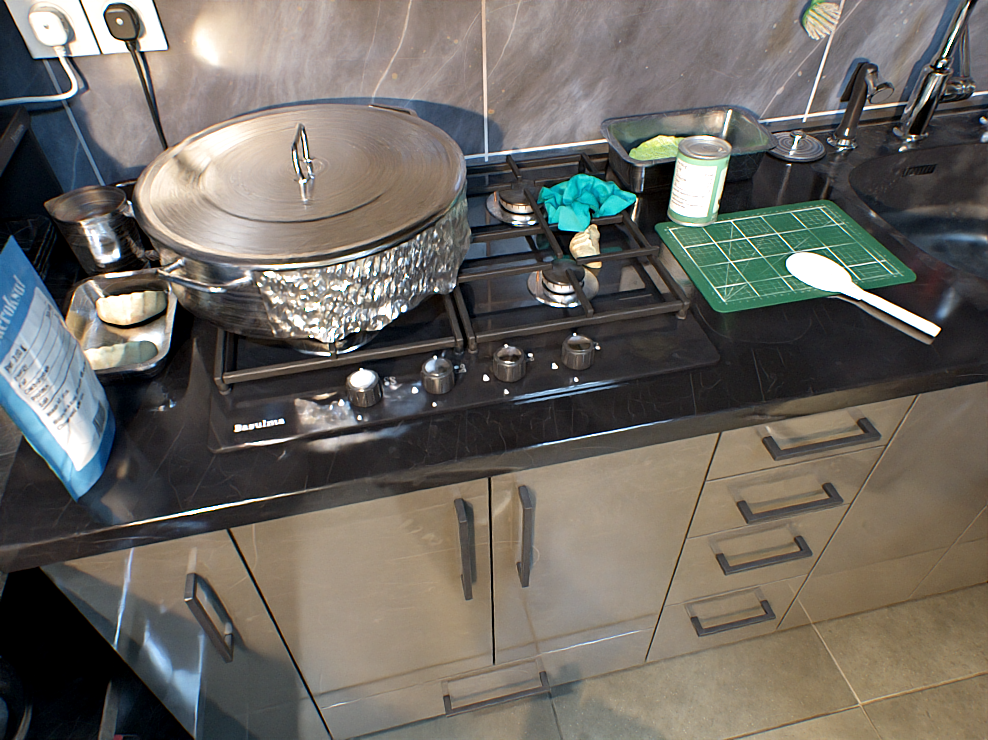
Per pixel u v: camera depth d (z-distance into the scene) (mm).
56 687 905
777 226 1045
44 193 993
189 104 1019
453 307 860
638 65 1138
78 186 1063
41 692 901
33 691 902
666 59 1143
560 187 1059
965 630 1507
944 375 832
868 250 998
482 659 1162
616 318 852
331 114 970
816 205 1087
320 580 884
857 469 1014
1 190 978
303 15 974
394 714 1231
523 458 751
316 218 770
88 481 704
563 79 1124
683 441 862
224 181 829
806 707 1392
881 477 1048
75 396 671
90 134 1017
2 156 839
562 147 1207
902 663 1455
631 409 780
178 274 776
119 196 933
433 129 934
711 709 1389
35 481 714
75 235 881
